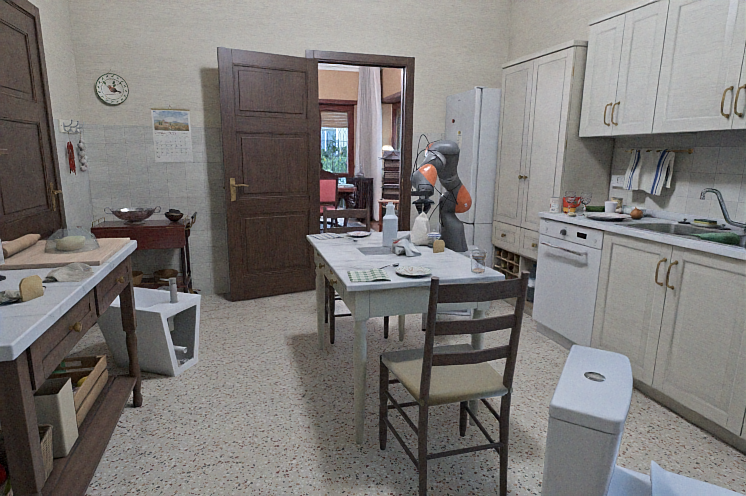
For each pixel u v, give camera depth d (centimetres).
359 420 202.4
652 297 237.3
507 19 445.6
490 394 165.2
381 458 196.4
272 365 281.4
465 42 438.9
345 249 251.0
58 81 322.8
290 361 287.1
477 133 394.1
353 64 419.4
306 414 229.0
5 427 112.0
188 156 393.0
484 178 404.6
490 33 443.8
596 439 100.9
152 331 257.6
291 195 409.1
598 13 338.2
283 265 416.7
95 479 182.0
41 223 285.1
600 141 324.5
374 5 409.5
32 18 286.4
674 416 230.7
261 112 382.2
